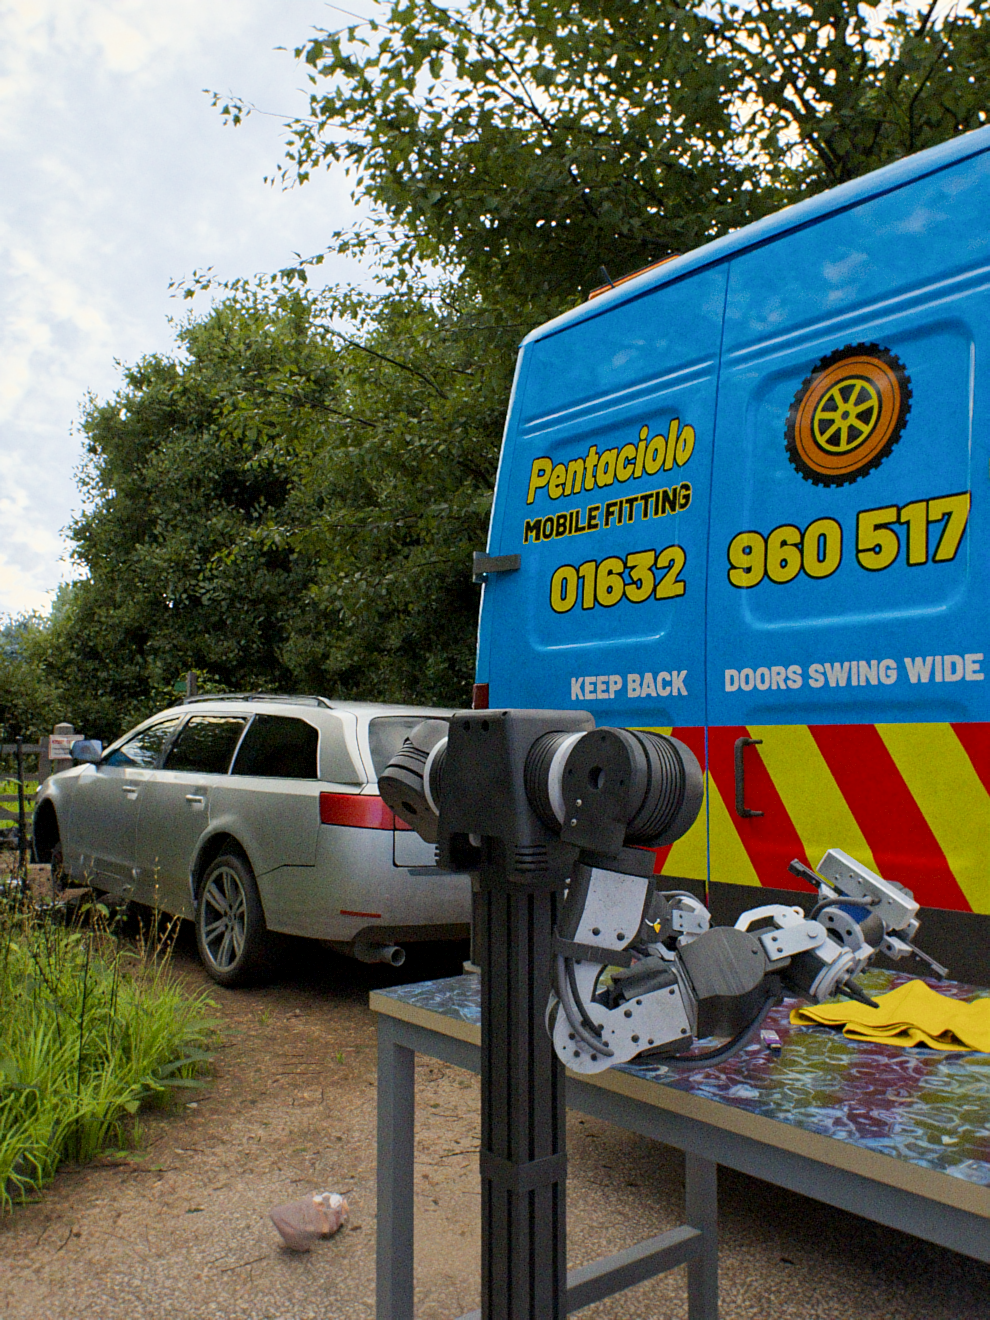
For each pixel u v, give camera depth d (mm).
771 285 2813
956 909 2255
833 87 9833
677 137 10295
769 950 977
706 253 3027
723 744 2739
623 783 962
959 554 2307
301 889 5112
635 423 3125
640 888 977
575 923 971
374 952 5117
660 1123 1366
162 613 30072
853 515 2518
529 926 1100
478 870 1150
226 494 30744
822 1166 1188
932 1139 1164
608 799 969
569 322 3443
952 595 2309
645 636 2978
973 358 2334
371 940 5036
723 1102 1284
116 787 6905
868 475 2502
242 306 15433
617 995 986
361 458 14278
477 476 21730
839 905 1046
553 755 1038
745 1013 994
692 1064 988
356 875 4996
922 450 2405
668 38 9643
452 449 16939
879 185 2615
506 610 3433
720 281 2959
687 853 2813
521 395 3555
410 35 8647
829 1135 1176
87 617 29415
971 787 2249
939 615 2314
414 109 9424
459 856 1171
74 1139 3215
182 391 30401
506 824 1057
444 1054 1709
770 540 2692
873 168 14094
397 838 5047
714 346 2926
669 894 1450
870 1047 1514
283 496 29798
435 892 5109
